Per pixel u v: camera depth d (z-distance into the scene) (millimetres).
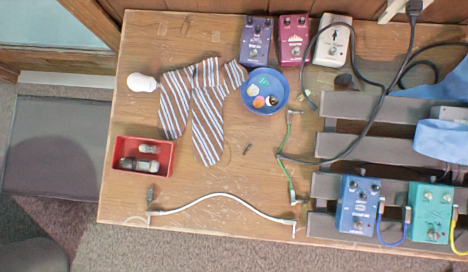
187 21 710
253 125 670
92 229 1467
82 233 1468
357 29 681
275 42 690
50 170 1511
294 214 642
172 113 681
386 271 1357
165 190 666
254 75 676
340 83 659
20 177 1517
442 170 633
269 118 670
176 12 715
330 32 646
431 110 565
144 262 1432
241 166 661
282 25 655
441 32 668
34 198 1505
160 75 699
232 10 695
